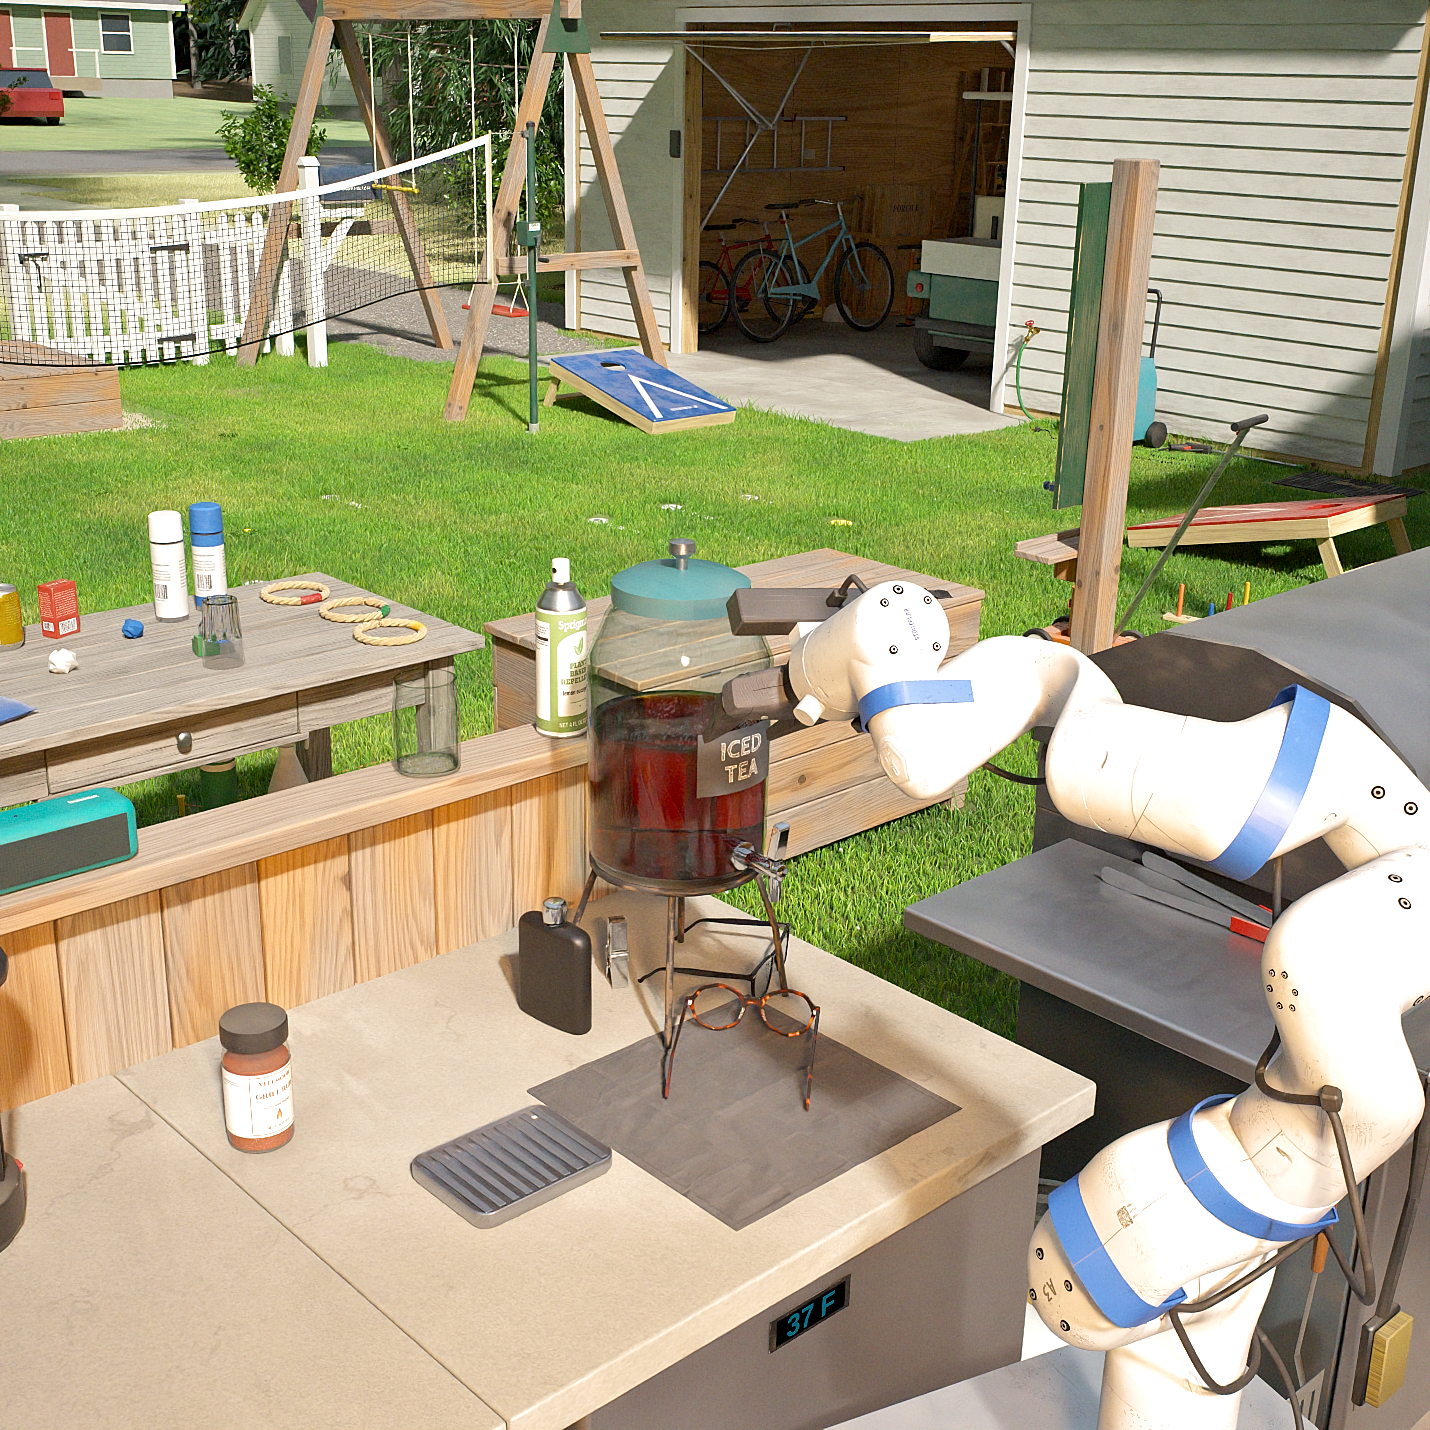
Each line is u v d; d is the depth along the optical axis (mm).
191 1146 1643
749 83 13778
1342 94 8690
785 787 4339
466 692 5654
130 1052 1767
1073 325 4737
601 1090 1746
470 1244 1515
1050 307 10191
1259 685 2125
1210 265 9406
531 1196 1554
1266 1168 1105
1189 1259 1089
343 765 5040
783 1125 1693
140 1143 1646
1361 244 8779
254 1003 1640
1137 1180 1103
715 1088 1753
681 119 12028
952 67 15251
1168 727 1115
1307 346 9104
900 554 7339
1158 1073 2377
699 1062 1799
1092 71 9679
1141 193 4640
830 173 14606
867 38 9830
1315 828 1090
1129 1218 1107
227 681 3370
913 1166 1638
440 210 24029
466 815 1979
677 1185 1600
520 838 2042
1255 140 9069
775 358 12444
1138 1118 2419
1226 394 9491
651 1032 1856
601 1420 1419
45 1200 1561
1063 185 9964
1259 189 9109
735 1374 1525
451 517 7754
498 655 4318
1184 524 5706
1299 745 1081
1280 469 9199
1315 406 9136
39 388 9269
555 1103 1723
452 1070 1777
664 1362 1426
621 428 9802
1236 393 9448
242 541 7314
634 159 12476
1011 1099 1749
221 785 3824
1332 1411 2290
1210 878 2251
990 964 2098
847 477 8751
